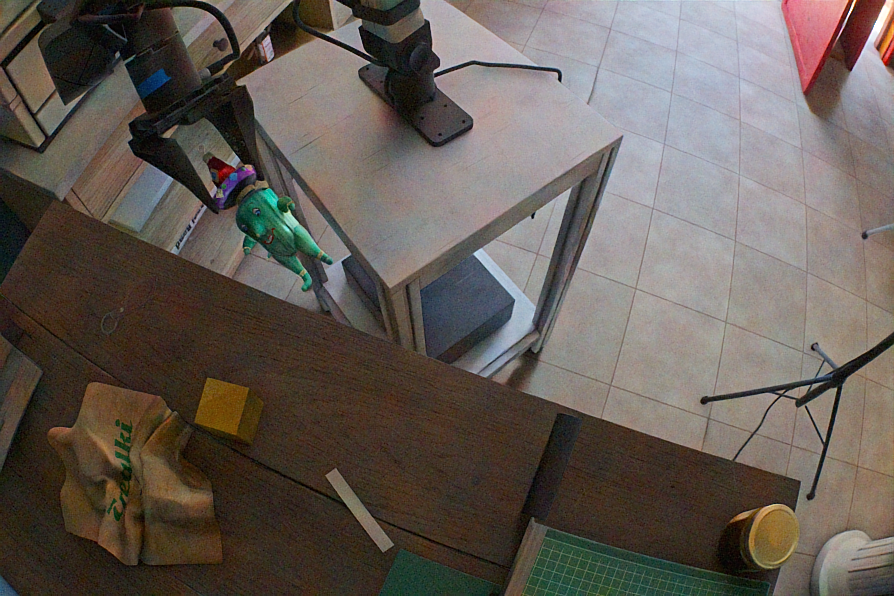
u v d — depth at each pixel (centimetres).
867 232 156.1
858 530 111.6
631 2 219.9
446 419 57.5
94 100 87.6
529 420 57.2
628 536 50.8
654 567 46.3
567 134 73.9
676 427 132.2
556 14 212.6
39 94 74.6
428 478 54.6
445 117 74.2
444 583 47.4
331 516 52.8
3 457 49.0
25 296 65.4
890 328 141.5
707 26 214.1
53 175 78.9
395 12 58.3
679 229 160.5
